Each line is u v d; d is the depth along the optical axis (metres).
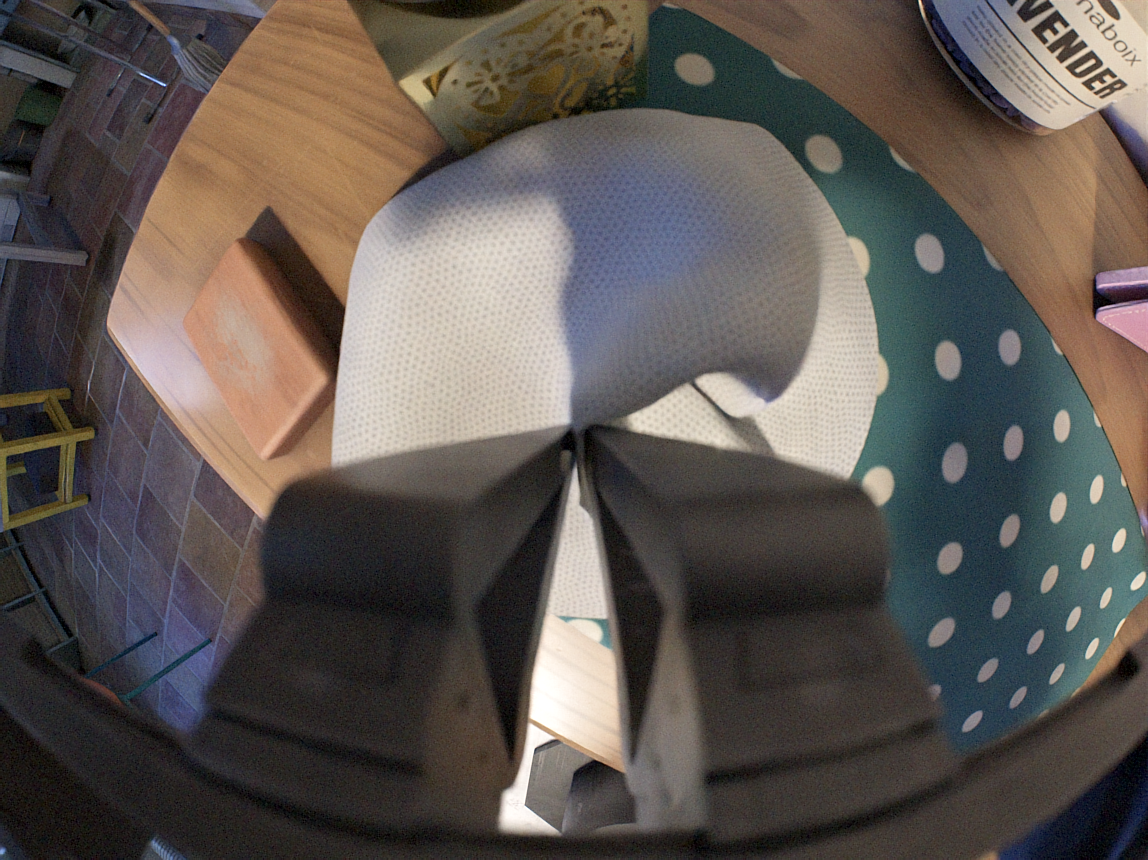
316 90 0.133
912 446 0.124
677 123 0.104
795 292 0.082
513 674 0.060
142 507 1.127
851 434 0.125
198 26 0.876
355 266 0.123
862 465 0.127
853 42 0.106
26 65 0.614
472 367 0.124
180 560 1.126
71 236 1.059
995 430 0.118
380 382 0.117
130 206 0.993
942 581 0.127
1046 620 0.121
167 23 0.886
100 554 1.224
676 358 0.081
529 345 0.125
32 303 1.151
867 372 0.122
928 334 0.118
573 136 0.101
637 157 0.099
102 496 1.170
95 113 0.981
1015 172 0.103
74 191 1.036
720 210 0.091
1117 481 0.108
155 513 1.117
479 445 0.067
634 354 0.086
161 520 1.116
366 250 0.116
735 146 0.109
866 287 0.118
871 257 0.118
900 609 0.131
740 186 0.092
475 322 0.118
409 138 0.132
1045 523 0.118
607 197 0.103
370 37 0.070
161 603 1.181
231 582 1.097
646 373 0.084
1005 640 0.126
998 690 0.128
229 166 0.141
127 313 0.158
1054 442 0.113
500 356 0.125
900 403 0.123
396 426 0.121
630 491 0.052
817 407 0.125
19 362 1.218
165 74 0.916
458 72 0.077
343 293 0.142
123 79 0.941
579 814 0.284
